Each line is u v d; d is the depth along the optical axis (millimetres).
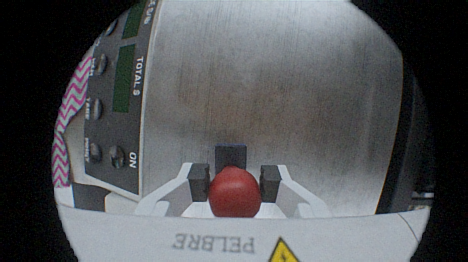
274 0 125
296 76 141
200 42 126
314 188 164
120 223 51
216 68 131
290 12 129
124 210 173
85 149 184
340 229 54
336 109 151
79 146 220
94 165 181
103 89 161
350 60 143
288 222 57
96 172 181
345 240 50
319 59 140
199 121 138
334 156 160
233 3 122
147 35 136
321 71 142
